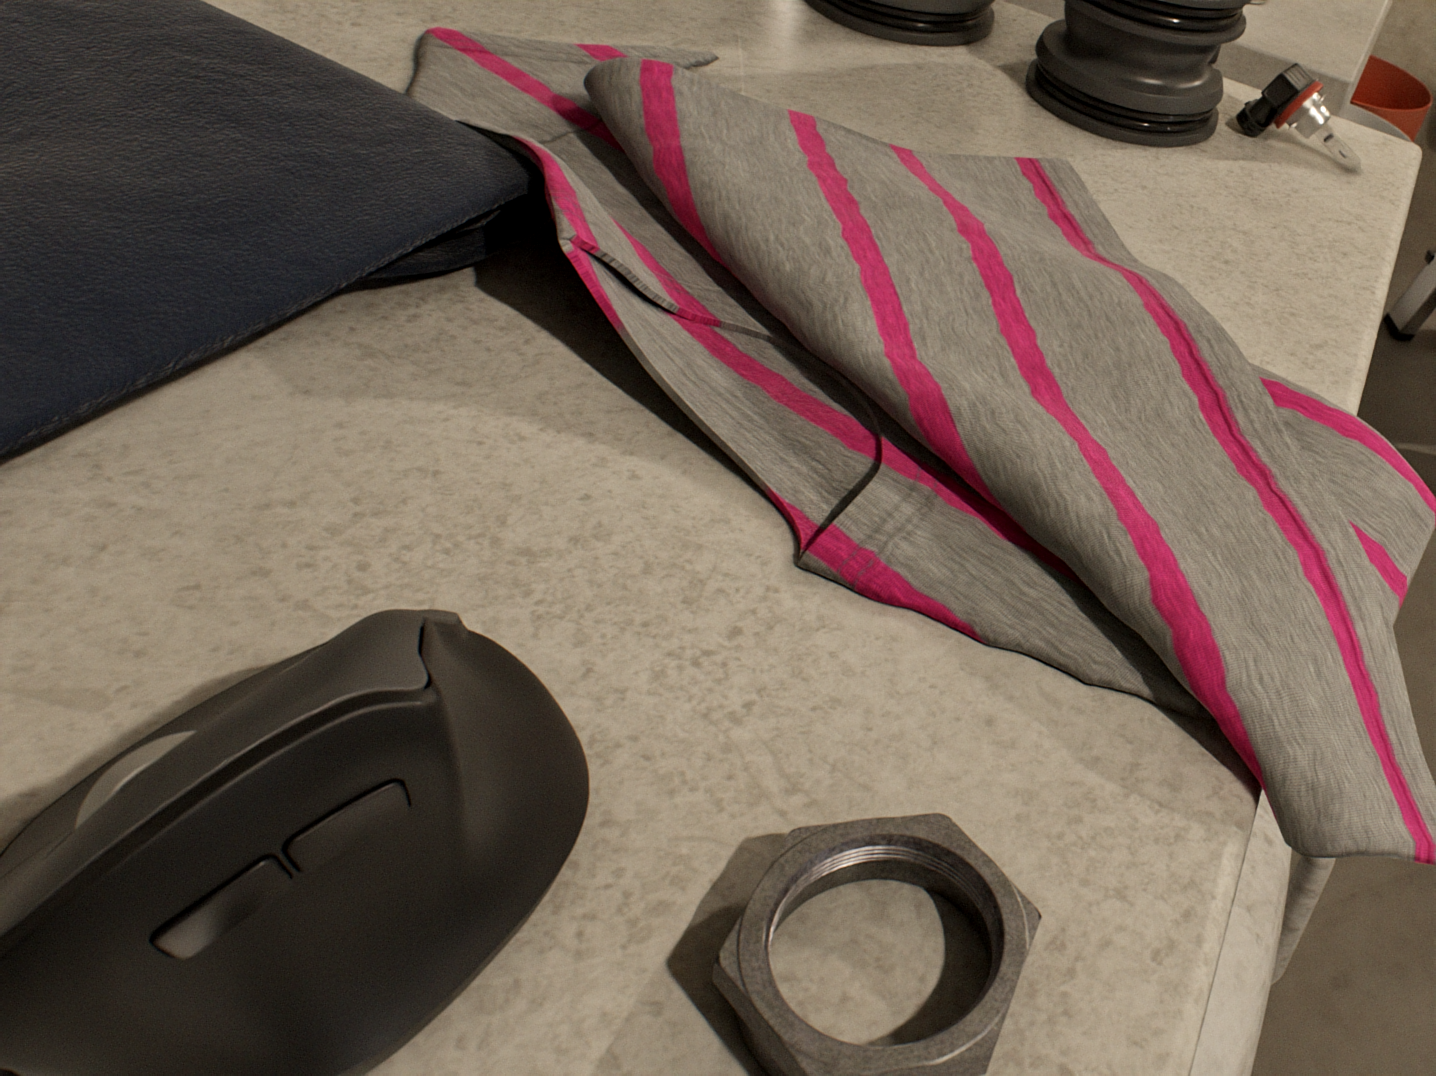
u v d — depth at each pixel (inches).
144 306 12.30
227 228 13.27
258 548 11.97
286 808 7.51
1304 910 31.25
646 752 11.35
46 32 14.67
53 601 11.00
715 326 16.18
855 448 15.11
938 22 25.24
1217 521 14.83
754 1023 9.38
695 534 13.53
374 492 12.85
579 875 10.32
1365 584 15.14
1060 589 13.94
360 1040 8.58
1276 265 21.76
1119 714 13.11
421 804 8.25
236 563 11.78
